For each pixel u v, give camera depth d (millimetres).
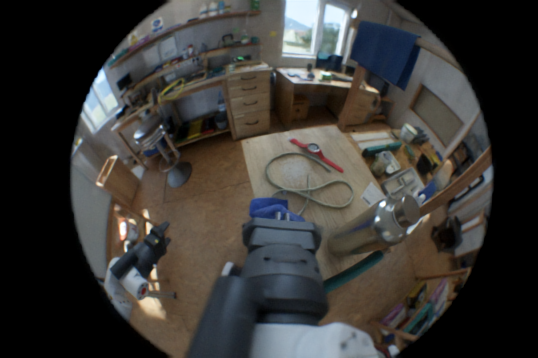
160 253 286
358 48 248
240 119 1484
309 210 406
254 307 62
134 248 193
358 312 728
